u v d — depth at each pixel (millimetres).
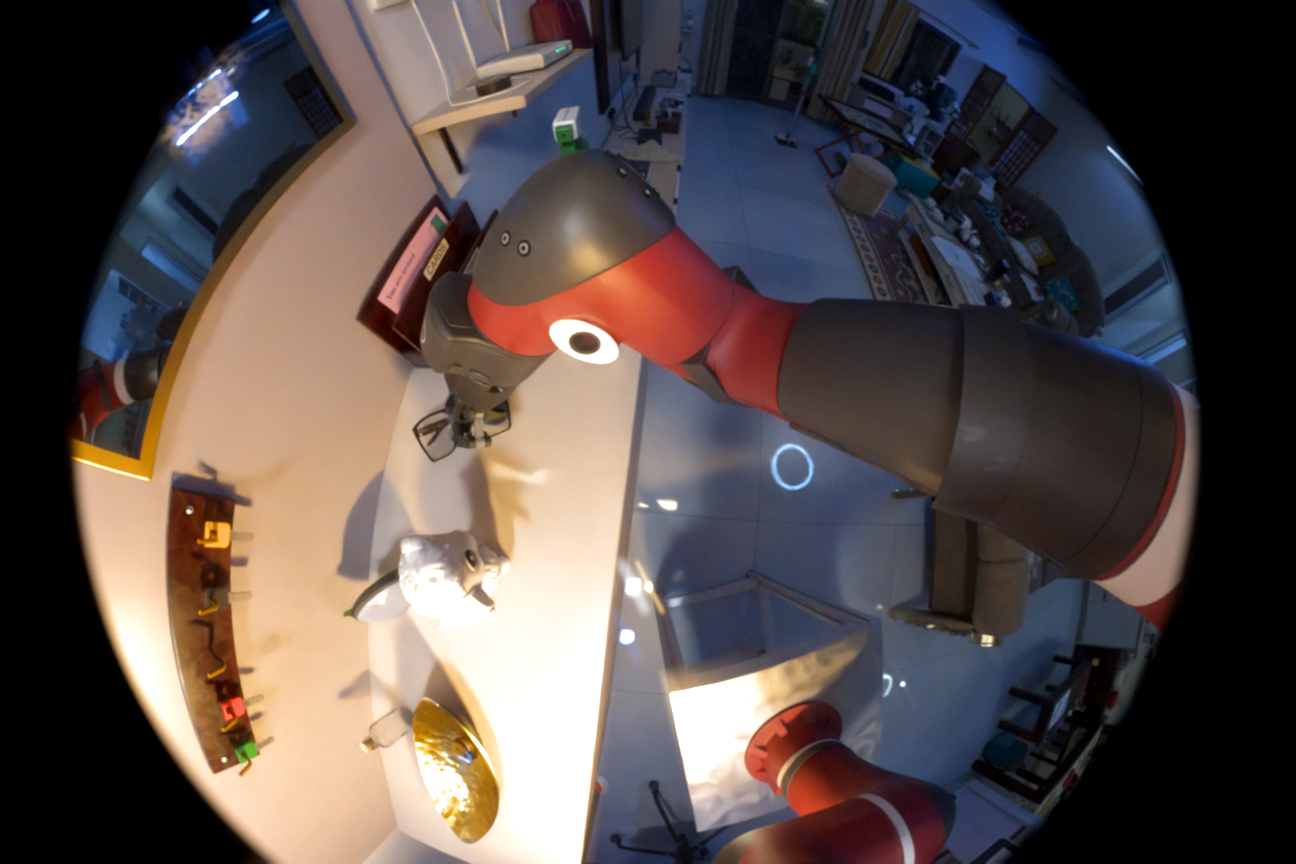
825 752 271
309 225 169
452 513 352
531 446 374
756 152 2016
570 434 377
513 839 203
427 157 308
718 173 1870
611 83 992
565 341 177
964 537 821
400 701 273
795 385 145
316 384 236
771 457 1281
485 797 221
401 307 299
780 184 1856
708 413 1337
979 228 1469
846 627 458
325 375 248
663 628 729
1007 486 58
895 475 118
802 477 1254
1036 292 1079
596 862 671
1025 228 1139
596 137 1091
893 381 97
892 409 99
